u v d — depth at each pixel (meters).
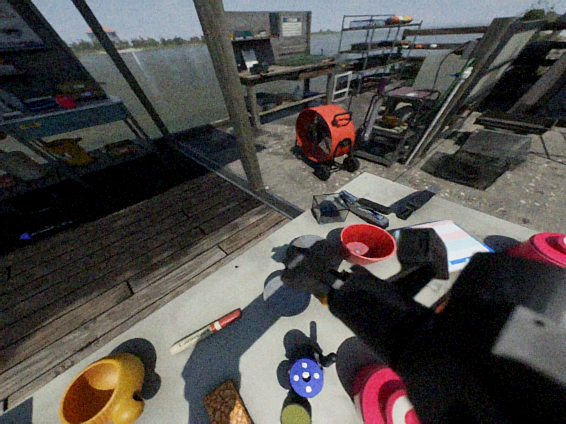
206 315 0.388
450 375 0.070
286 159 2.344
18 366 0.943
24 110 1.639
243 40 2.544
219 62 0.927
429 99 1.635
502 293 0.099
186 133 3.051
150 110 2.479
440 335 0.109
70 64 1.799
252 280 0.438
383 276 0.429
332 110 1.660
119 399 0.263
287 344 0.345
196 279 1.237
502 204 1.595
